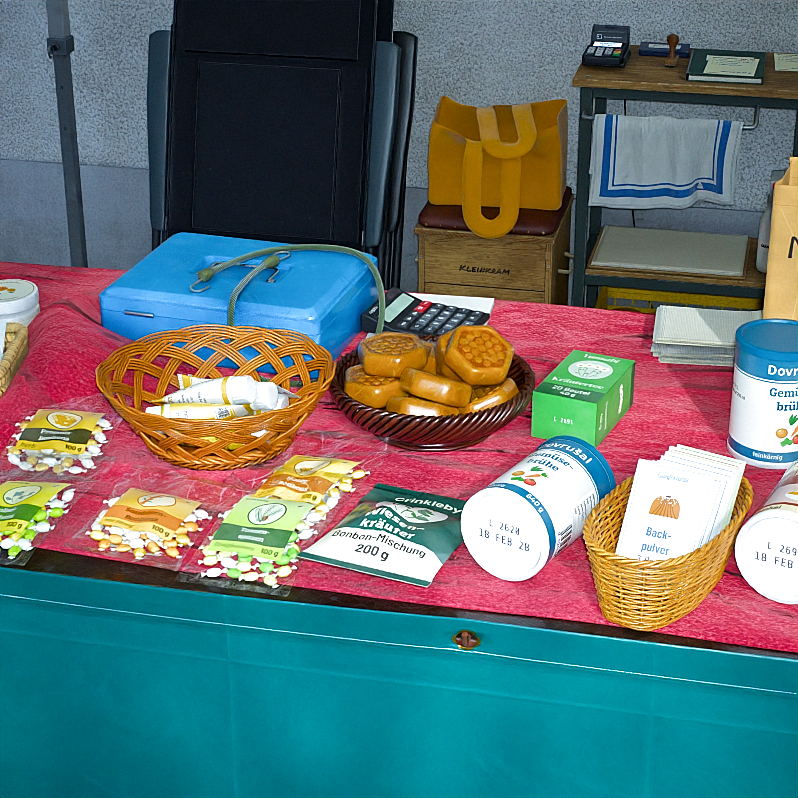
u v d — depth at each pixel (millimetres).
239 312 2171
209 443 1916
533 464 1758
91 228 4494
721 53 3829
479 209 3785
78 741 1842
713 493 1697
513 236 3823
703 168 3700
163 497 1838
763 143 4017
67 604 1767
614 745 1691
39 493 1835
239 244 2361
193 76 4043
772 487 1919
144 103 4325
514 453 1996
